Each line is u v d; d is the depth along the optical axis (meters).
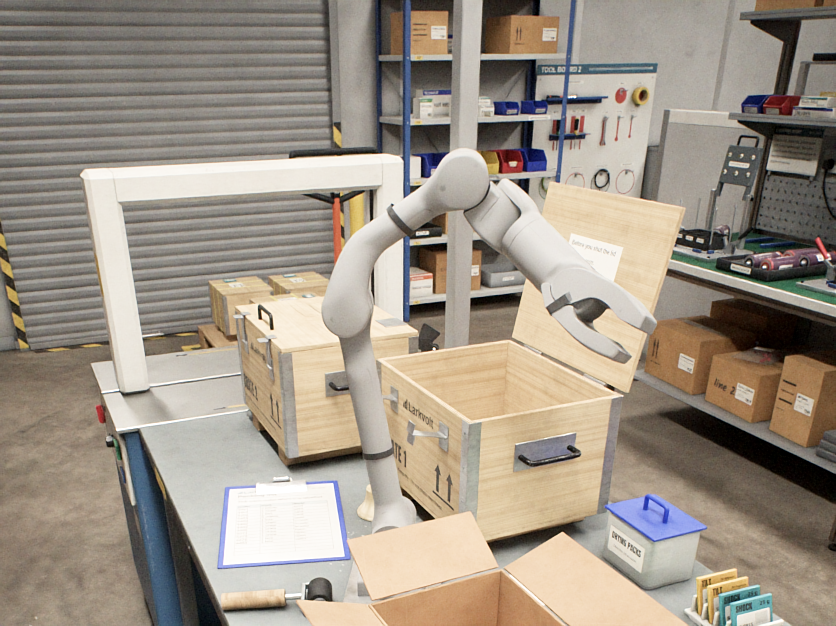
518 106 5.383
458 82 1.960
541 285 1.030
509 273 5.933
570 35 5.256
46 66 4.636
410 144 5.645
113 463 3.740
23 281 5.056
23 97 4.662
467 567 1.173
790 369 3.227
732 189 4.075
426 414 1.457
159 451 1.892
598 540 1.524
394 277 2.345
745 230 3.486
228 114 5.089
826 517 3.238
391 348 1.731
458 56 1.937
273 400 1.775
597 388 1.465
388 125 5.532
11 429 4.101
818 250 3.256
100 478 3.606
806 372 3.156
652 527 1.355
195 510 1.641
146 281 5.322
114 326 2.114
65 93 4.726
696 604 1.305
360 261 1.112
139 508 2.134
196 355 2.509
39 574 2.933
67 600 2.789
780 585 2.825
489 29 5.353
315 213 5.543
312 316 1.844
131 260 5.238
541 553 1.186
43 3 4.511
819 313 2.871
